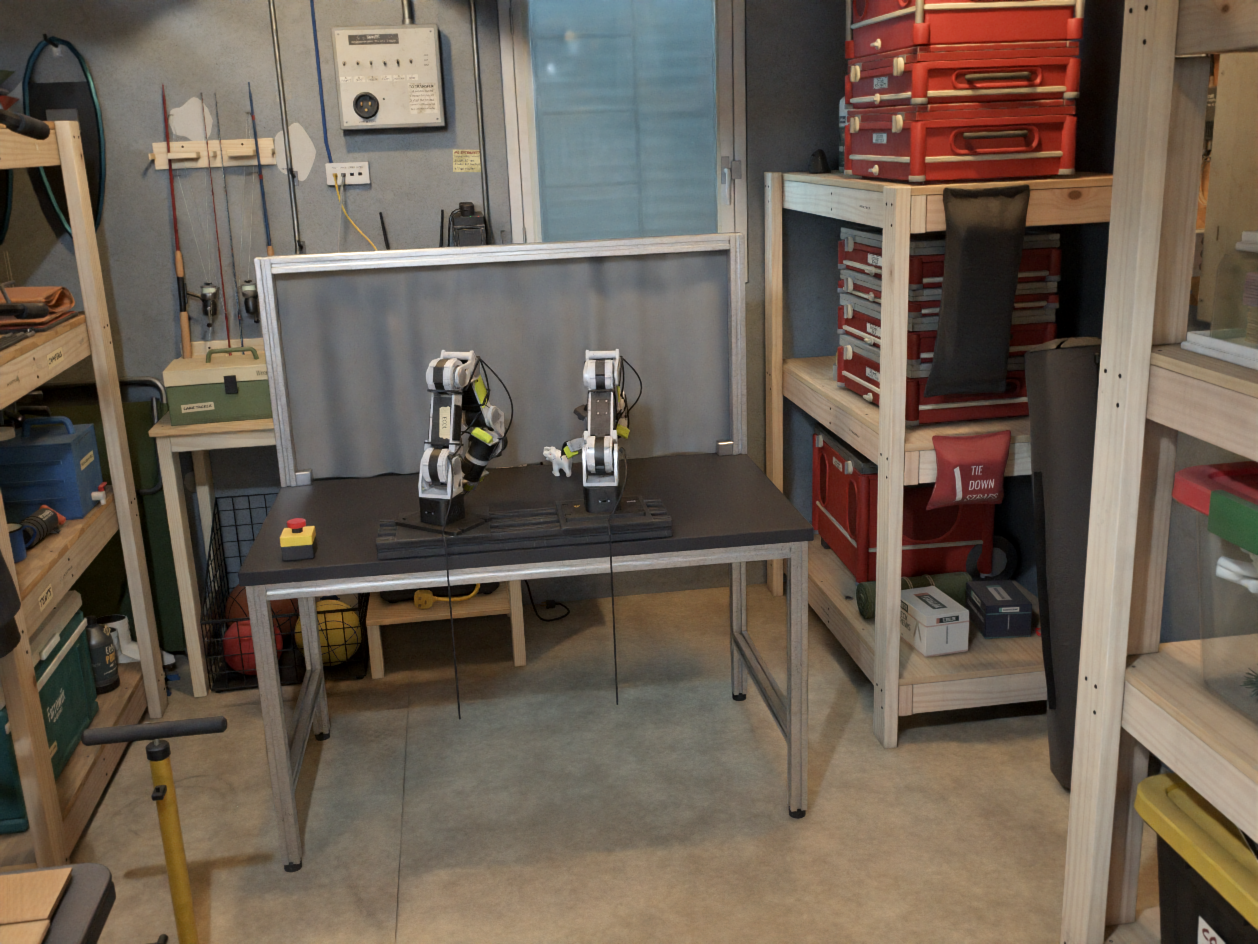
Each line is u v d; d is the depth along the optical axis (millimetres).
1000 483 3014
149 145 3779
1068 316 3421
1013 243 2861
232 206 3861
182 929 2291
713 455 3375
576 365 3312
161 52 3714
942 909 2590
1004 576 3796
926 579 3613
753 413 4291
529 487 3142
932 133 2883
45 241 3809
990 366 2985
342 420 3262
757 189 4083
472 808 3054
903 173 2994
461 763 3275
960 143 2898
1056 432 2903
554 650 3966
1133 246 1889
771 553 2757
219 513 4115
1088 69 3217
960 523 3734
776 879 2717
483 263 3196
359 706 3629
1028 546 3775
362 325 3211
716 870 2758
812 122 4050
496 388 3285
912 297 3086
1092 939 2219
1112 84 3108
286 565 2635
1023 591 3766
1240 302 2489
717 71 3973
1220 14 1698
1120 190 1913
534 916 2623
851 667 3754
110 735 2174
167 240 3860
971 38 2838
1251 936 1860
